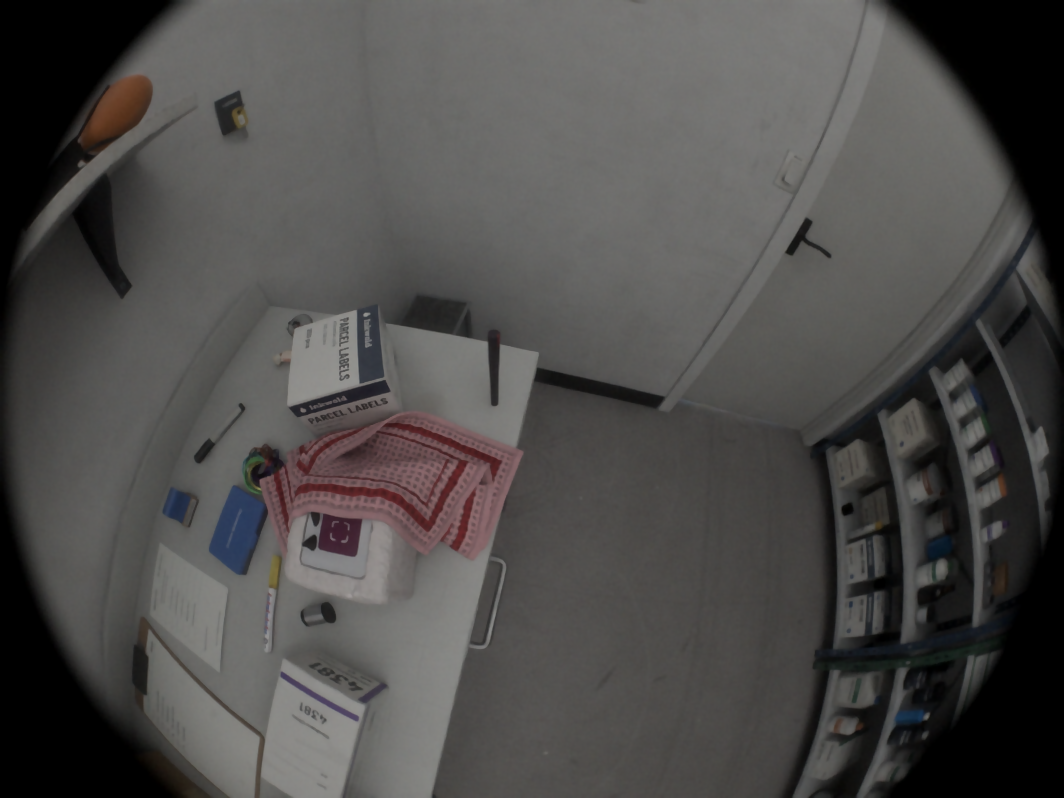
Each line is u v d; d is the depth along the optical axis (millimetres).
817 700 761
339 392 348
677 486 1375
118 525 224
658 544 1237
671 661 976
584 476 1374
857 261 720
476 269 1113
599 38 437
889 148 367
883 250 632
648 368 1360
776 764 594
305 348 372
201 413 417
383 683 273
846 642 807
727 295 962
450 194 876
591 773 708
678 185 717
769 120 476
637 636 1036
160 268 279
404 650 300
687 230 821
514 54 503
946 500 681
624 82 522
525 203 870
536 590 1121
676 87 497
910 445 807
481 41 476
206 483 358
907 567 626
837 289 841
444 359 515
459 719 823
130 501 248
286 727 164
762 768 601
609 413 1542
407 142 735
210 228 357
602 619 1072
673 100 528
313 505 266
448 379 496
